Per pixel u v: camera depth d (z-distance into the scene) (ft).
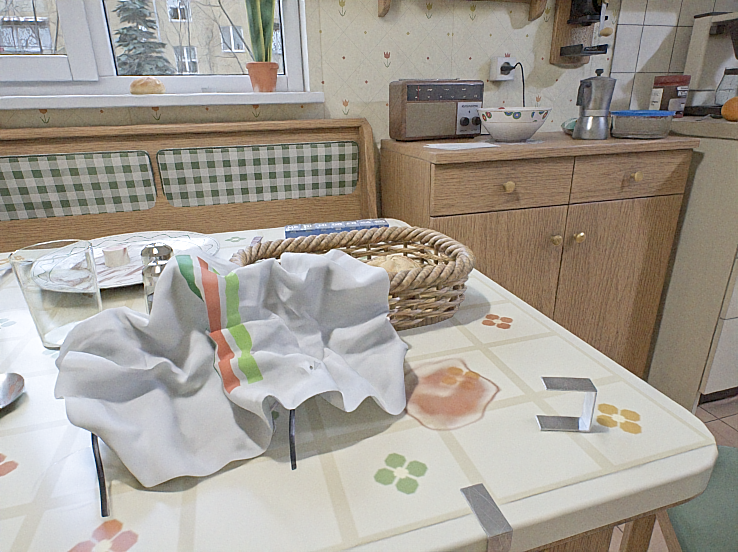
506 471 1.005
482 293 1.908
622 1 5.030
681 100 4.974
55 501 0.951
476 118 4.442
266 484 0.983
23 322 1.729
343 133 4.570
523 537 0.896
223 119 4.291
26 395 1.297
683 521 2.025
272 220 4.652
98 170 4.010
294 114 4.458
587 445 1.075
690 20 5.355
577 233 4.210
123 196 4.166
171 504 0.938
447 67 4.738
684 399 4.908
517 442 1.088
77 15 3.913
